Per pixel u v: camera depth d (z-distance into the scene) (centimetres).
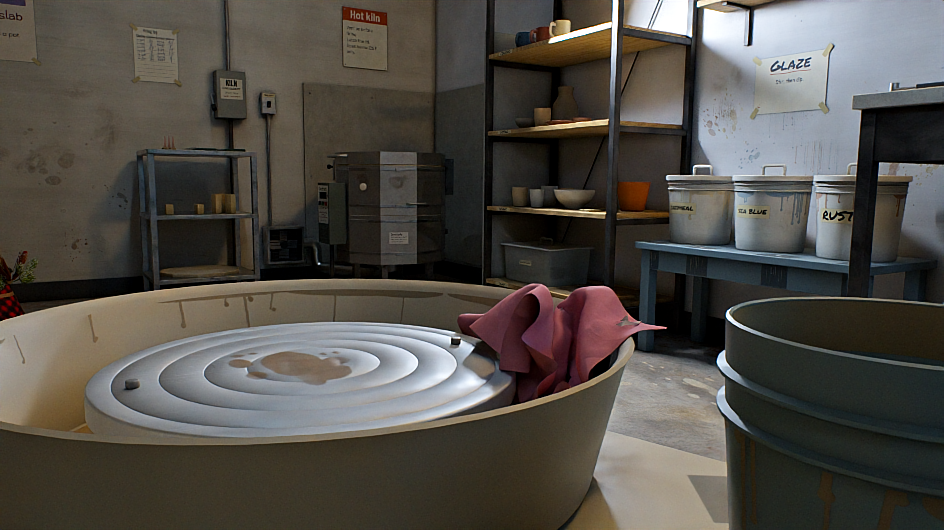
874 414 26.2
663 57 294.8
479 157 420.1
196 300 69.1
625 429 180.4
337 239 363.3
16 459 31.5
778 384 29.3
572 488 41.6
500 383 48.2
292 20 408.5
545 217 361.4
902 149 160.8
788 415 28.9
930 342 38.2
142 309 65.2
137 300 65.0
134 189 373.9
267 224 414.1
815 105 238.4
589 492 48.1
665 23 292.8
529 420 35.0
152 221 333.6
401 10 444.4
